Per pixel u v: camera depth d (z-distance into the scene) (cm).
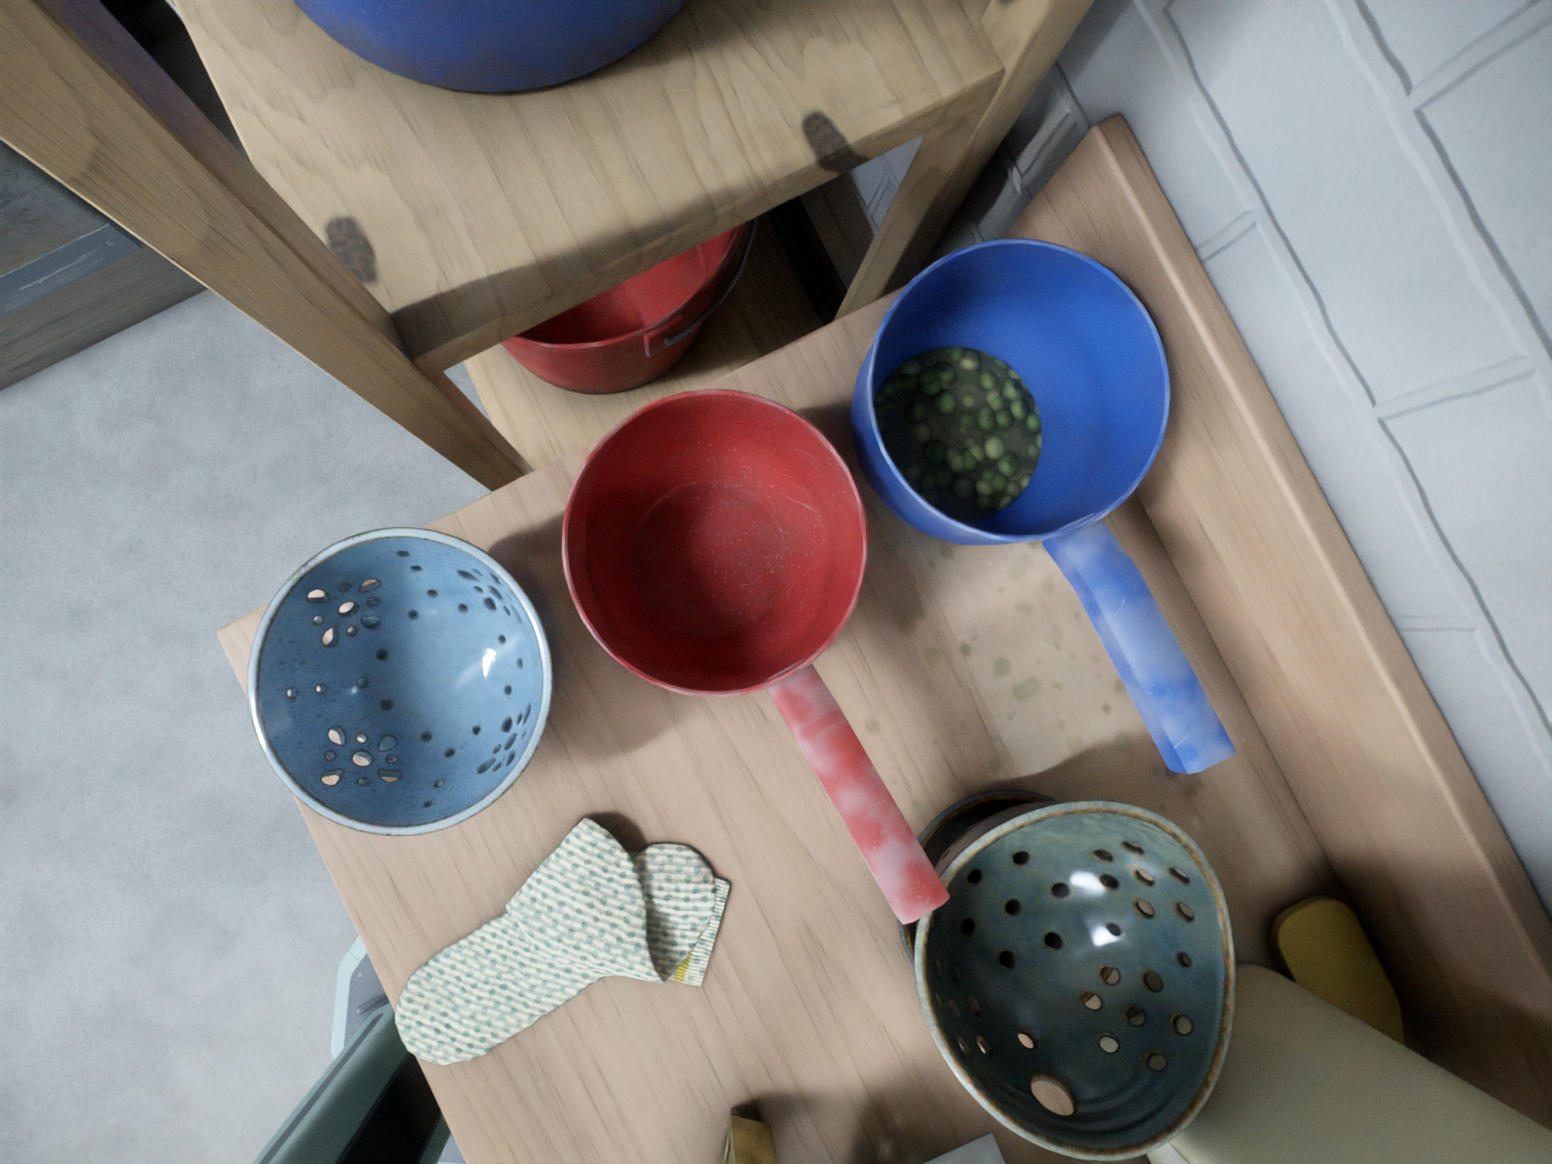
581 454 44.0
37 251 107.5
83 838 131.7
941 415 42.0
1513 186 23.1
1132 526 43.9
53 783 132.1
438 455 134.7
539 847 43.1
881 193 58.4
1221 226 32.8
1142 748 43.4
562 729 43.3
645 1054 42.6
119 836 131.7
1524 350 24.7
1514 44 21.6
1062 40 33.3
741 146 33.8
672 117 33.9
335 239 33.6
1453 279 25.7
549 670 34.2
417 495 134.4
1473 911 35.1
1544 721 29.7
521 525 43.8
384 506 134.3
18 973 130.7
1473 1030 38.5
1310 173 28.4
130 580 133.6
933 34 34.1
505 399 77.1
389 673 41.0
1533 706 29.8
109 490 134.2
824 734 33.2
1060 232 39.7
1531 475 26.2
